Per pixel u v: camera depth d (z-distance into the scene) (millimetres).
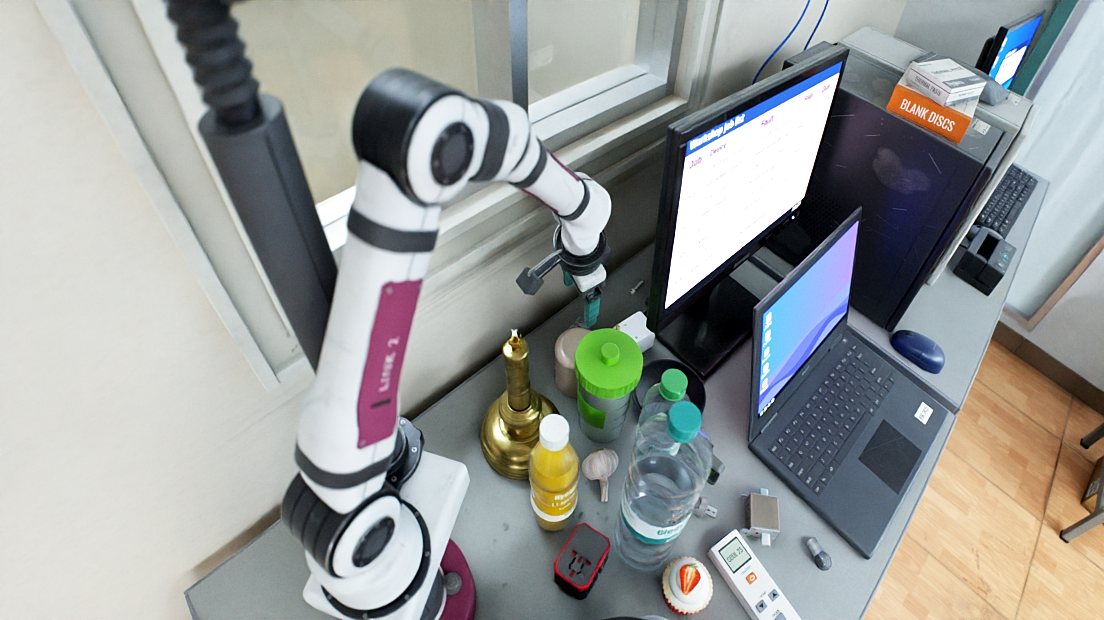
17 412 406
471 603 611
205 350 525
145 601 622
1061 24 1427
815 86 749
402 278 345
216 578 629
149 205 416
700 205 668
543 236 892
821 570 704
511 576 675
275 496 718
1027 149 1714
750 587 665
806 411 854
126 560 569
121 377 467
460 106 314
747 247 859
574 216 544
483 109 364
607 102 887
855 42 1009
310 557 435
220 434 593
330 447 352
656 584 682
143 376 484
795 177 867
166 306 470
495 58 690
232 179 291
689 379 858
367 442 368
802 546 725
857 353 943
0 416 396
